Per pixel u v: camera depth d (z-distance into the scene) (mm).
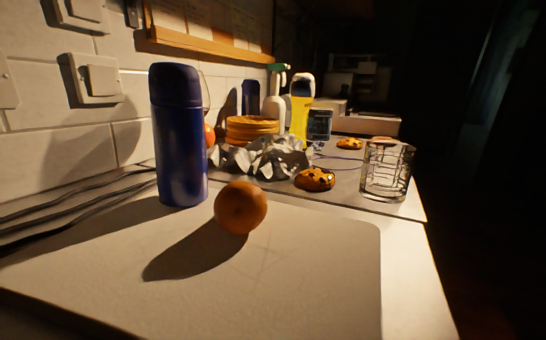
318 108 979
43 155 467
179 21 682
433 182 3250
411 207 483
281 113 990
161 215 377
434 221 2340
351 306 244
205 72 816
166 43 627
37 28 441
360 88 2136
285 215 392
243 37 980
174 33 645
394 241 377
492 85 7401
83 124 514
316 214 400
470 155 4536
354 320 231
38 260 289
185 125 362
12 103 390
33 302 246
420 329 251
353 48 3182
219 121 927
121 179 541
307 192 521
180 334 212
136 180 539
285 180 577
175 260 289
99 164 553
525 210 2344
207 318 225
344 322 228
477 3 3930
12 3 416
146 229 343
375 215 446
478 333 1355
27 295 249
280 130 1011
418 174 3506
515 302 1564
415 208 480
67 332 236
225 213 310
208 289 253
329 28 2316
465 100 4309
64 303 239
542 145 2305
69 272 273
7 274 272
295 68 1621
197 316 226
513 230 2294
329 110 921
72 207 415
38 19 441
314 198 498
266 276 271
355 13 1662
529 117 2843
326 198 499
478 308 1494
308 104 754
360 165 708
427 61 4269
